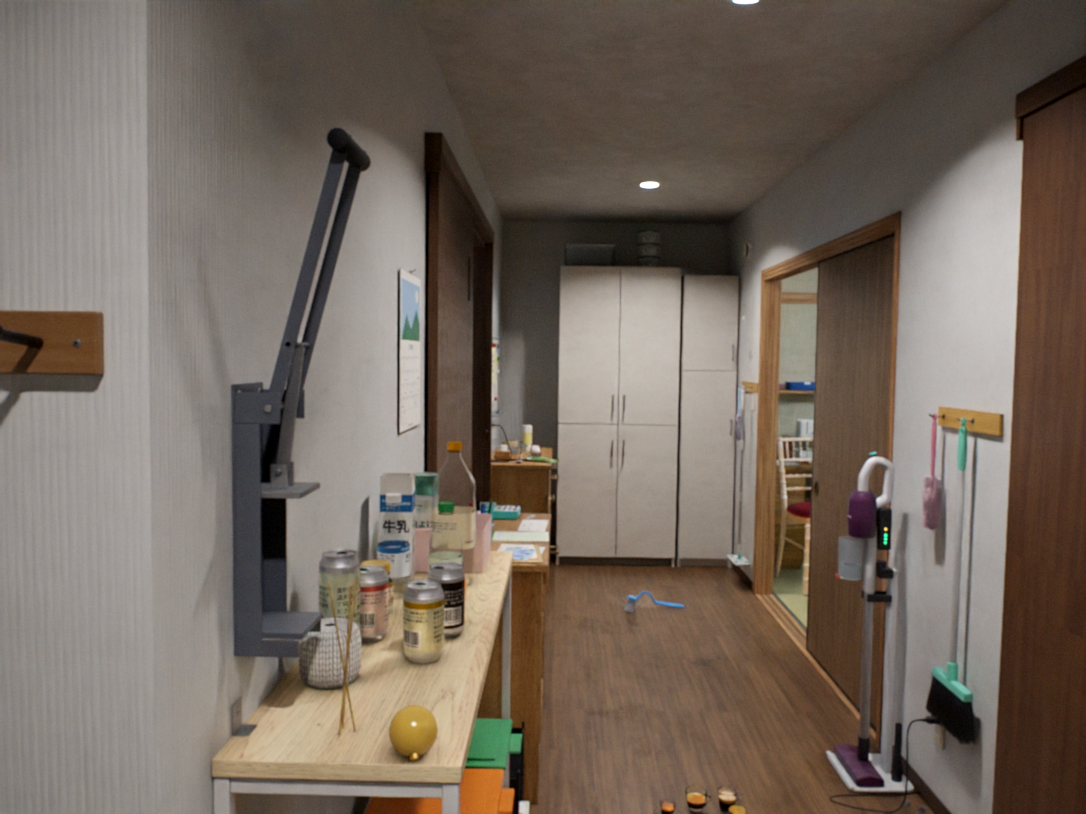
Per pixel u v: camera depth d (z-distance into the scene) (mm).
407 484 1773
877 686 3075
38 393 839
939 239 2569
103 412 839
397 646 1394
